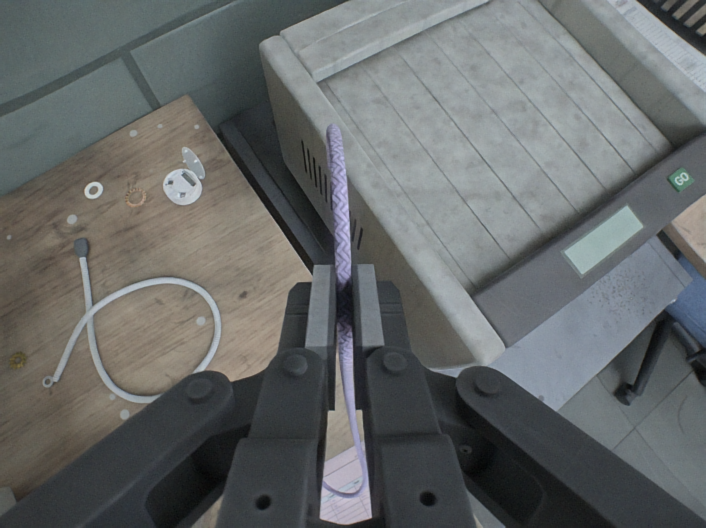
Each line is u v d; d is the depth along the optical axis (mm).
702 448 1198
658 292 595
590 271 351
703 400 1240
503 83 460
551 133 443
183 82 541
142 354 449
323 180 459
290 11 549
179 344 454
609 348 566
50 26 382
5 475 407
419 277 345
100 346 449
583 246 357
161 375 443
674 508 62
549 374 552
